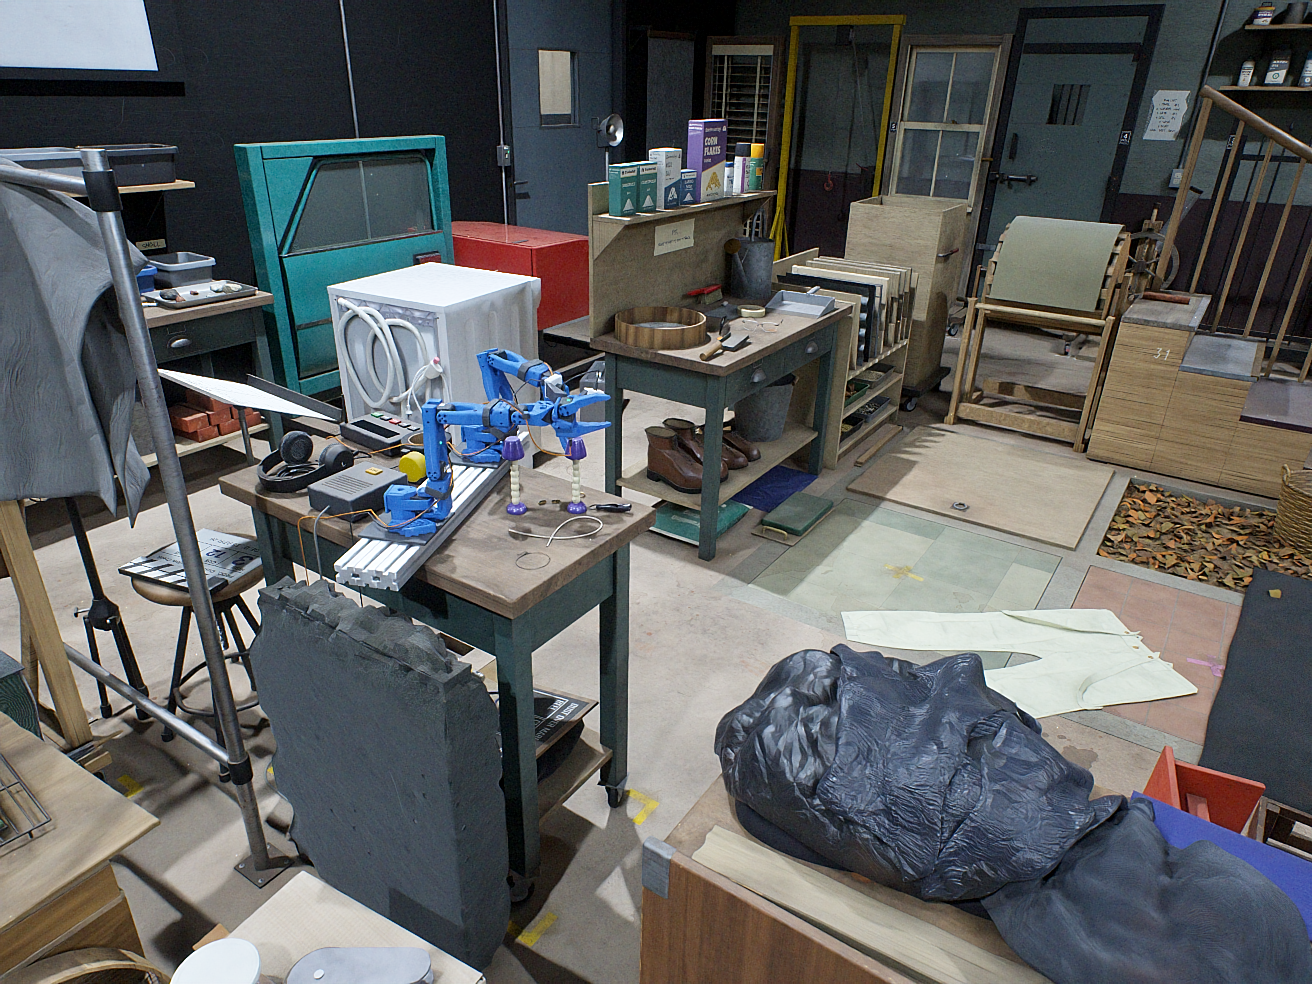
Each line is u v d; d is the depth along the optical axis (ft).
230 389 7.864
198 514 12.022
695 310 11.923
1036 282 14.250
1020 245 14.355
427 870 5.582
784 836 4.515
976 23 20.953
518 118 18.774
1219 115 19.042
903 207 16.492
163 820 7.186
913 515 12.443
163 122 12.683
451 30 16.406
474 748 5.149
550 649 9.381
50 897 4.552
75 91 11.704
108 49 11.809
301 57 14.135
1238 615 10.286
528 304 12.589
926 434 15.128
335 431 13.574
